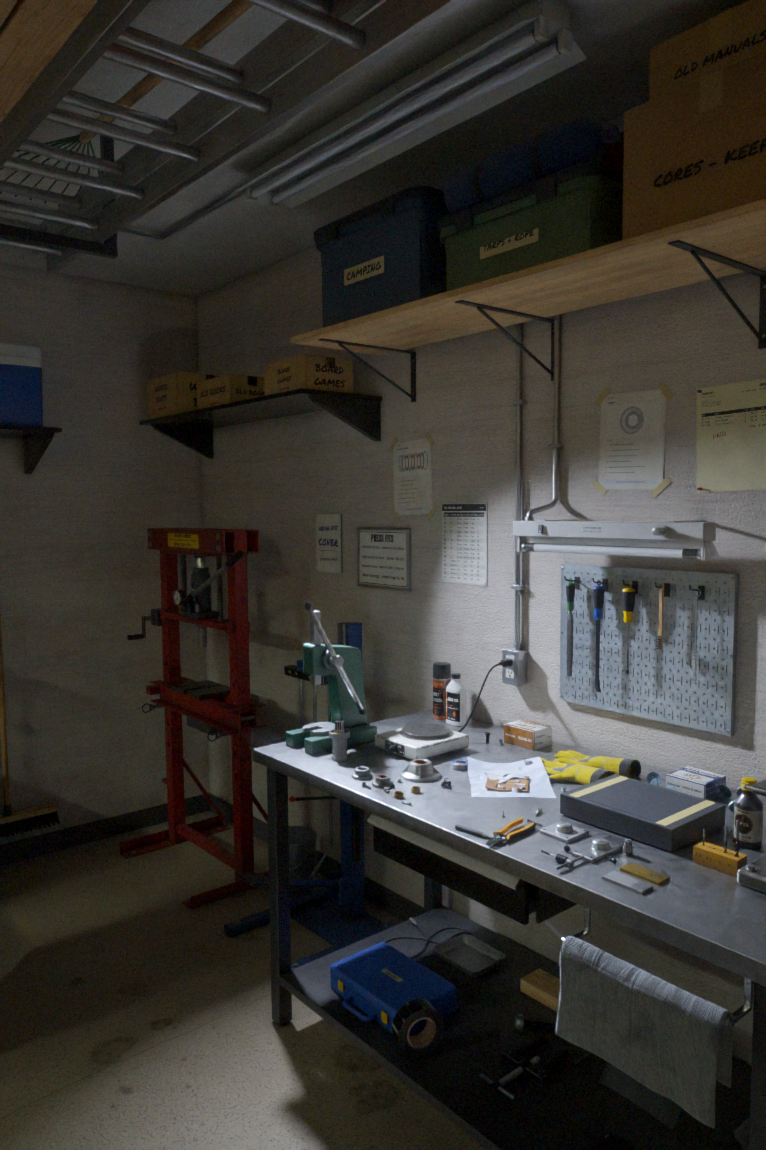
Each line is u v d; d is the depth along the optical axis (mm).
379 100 2203
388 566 3250
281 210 3078
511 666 2733
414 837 2031
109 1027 2659
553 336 2575
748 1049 2232
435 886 3052
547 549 2465
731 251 1875
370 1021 2386
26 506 3848
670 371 2283
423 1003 2250
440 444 2995
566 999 1610
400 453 3163
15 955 3094
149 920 3347
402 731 2570
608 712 2510
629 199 1885
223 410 3493
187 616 3750
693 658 2237
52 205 3007
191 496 4375
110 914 3400
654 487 2341
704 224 1701
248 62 1662
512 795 2160
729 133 1699
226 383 3549
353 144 2408
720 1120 1991
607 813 1916
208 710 3712
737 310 1986
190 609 3711
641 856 1783
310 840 3491
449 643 3023
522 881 1783
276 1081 2402
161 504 4271
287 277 3671
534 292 2221
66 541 3975
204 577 3738
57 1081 2410
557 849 1823
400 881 3327
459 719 2843
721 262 1946
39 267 3775
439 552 3034
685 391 2252
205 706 3732
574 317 2515
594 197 1974
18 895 3575
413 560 3146
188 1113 2278
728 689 2191
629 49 2010
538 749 2571
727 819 1987
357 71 1468
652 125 1830
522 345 2476
